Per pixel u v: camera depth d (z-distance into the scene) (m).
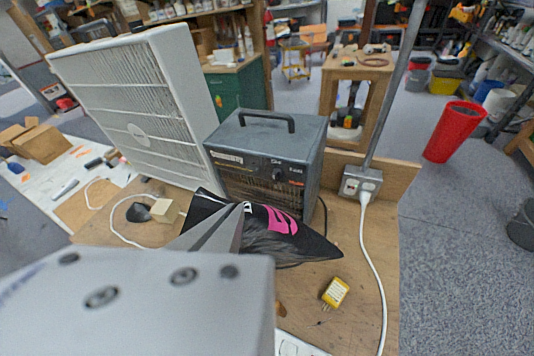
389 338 0.377
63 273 0.054
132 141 0.656
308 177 0.347
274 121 0.431
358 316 0.413
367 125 1.660
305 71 3.707
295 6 4.584
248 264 0.059
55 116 4.412
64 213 0.931
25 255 1.622
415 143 2.012
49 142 1.308
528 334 0.857
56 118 4.288
